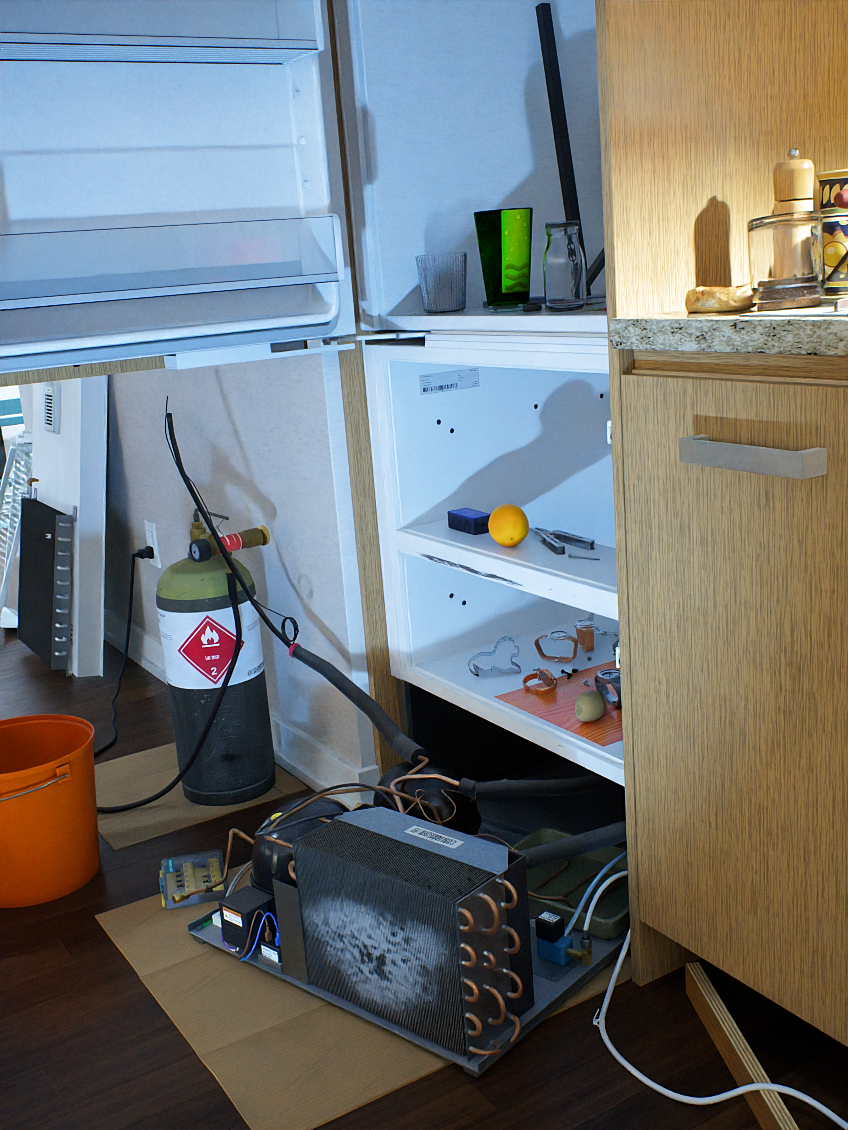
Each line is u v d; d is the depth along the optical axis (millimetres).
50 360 1695
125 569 3293
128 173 1696
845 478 1215
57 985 1797
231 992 1739
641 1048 1555
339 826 1699
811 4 1537
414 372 2070
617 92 1401
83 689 3100
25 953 1890
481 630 2240
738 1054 1461
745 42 1490
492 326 1767
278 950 1748
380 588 2182
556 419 2248
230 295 1806
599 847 1794
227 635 2275
